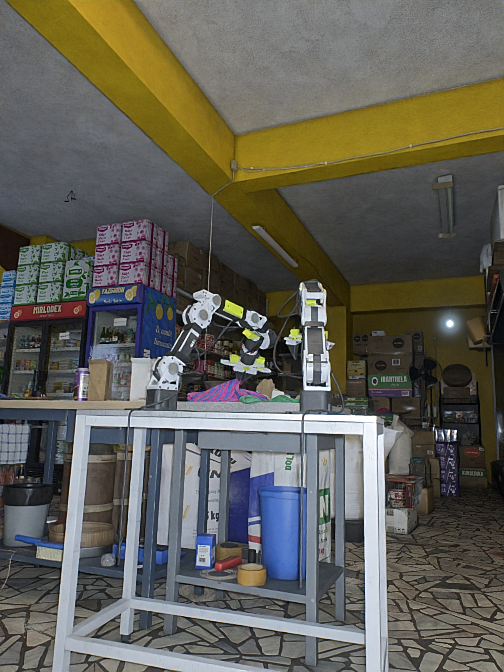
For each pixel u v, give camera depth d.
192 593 2.238
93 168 4.577
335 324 7.697
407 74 3.254
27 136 4.100
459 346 8.042
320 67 3.213
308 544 1.663
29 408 2.222
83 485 1.515
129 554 1.781
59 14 2.361
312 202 5.120
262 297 8.307
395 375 7.036
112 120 3.843
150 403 1.645
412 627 1.936
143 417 1.473
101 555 2.129
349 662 1.631
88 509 2.671
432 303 7.493
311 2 2.731
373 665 1.181
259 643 1.748
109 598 2.149
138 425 1.473
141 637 1.770
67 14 2.360
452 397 7.565
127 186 4.901
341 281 7.446
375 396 7.093
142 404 1.969
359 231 5.831
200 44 3.052
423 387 6.646
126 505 2.950
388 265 7.000
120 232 5.315
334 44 3.020
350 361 7.351
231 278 7.184
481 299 7.243
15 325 5.621
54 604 2.061
